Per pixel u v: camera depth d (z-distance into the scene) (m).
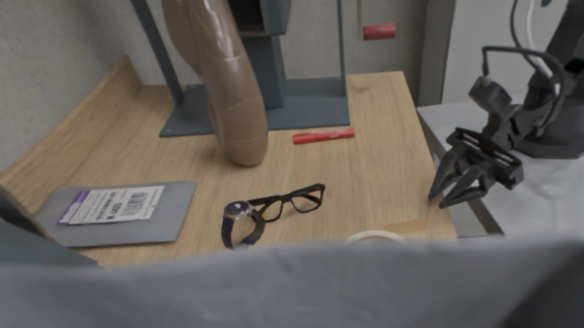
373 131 0.864
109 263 0.614
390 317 0.205
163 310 0.182
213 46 0.614
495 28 1.175
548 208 0.699
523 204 0.710
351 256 0.174
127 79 1.021
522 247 0.170
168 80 0.934
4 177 0.662
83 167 0.812
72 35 0.911
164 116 0.962
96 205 0.671
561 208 0.697
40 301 0.180
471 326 0.209
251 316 0.196
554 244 0.170
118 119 0.956
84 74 0.913
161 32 1.305
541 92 0.594
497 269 0.179
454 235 0.622
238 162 0.757
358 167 0.769
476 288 0.187
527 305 0.200
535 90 0.602
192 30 0.619
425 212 0.665
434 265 0.177
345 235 0.635
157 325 0.190
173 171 0.790
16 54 0.773
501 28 1.176
